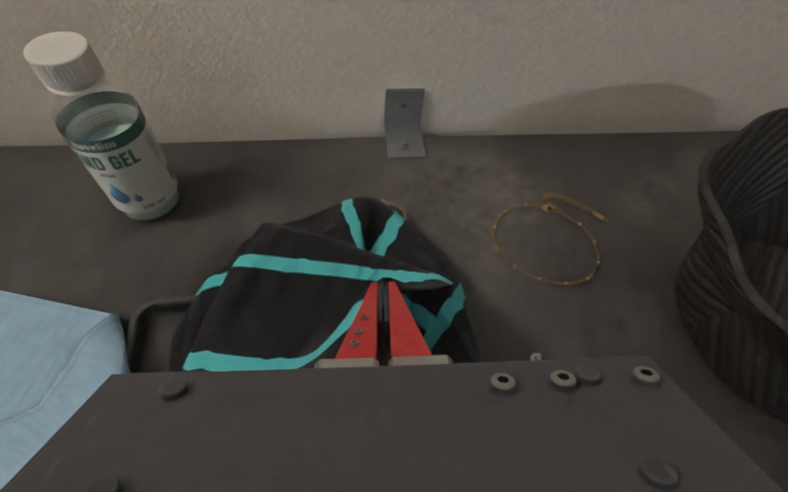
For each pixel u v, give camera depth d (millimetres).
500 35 308
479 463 80
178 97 324
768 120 256
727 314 230
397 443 85
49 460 82
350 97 340
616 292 288
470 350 228
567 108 369
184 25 281
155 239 289
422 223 310
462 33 304
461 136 362
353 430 88
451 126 374
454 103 354
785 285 289
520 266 295
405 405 95
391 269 237
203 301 240
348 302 230
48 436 213
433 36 304
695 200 338
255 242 241
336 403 96
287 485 76
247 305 229
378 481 76
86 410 95
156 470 79
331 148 345
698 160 364
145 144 256
